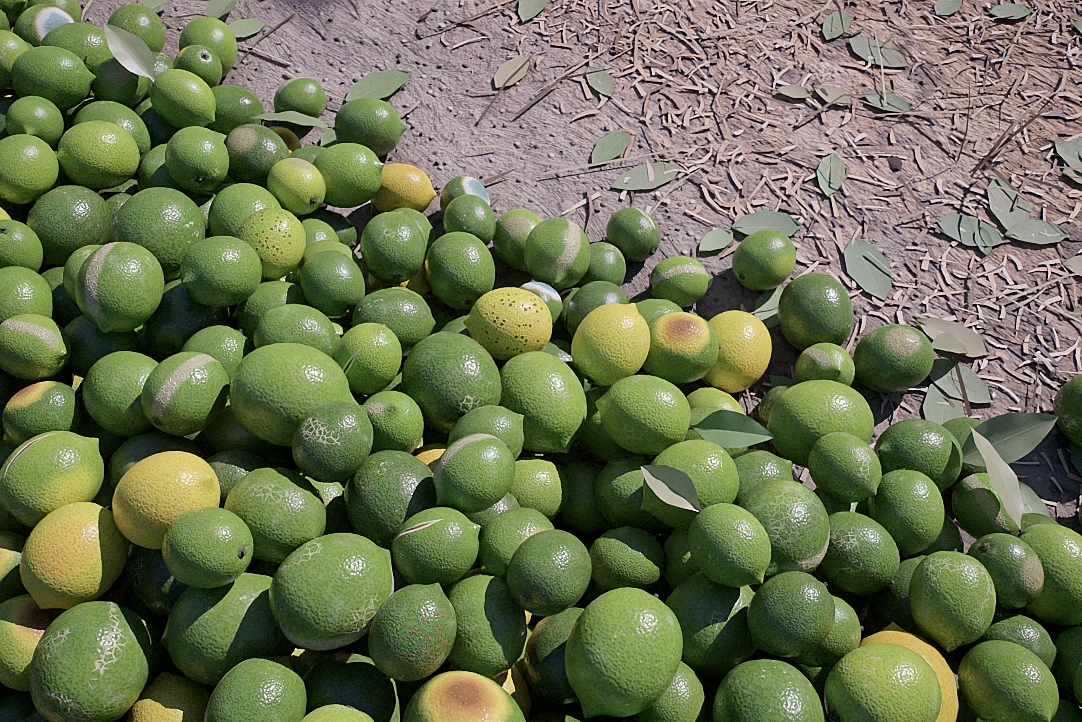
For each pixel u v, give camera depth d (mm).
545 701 708
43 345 749
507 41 1190
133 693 621
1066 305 997
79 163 912
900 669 606
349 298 816
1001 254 1030
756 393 941
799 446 809
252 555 666
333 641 609
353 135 1048
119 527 661
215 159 919
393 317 794
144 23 1123
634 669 587
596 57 1177
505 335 827
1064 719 675
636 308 847
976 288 1007
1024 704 646
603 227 1043
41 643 614
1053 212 1060
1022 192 1074
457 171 1084
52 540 650
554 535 627
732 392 916
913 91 1153
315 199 932
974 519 806
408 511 676
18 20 1091
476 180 1023
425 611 589
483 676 606
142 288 763
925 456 798
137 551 698
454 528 637
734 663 672
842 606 680
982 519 802
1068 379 950
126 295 755
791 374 952
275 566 725
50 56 978
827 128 1121
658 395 771
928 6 1232
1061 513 879
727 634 664
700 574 697
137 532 653
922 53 1187
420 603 591
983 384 943
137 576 693
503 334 827
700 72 1167
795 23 1199
